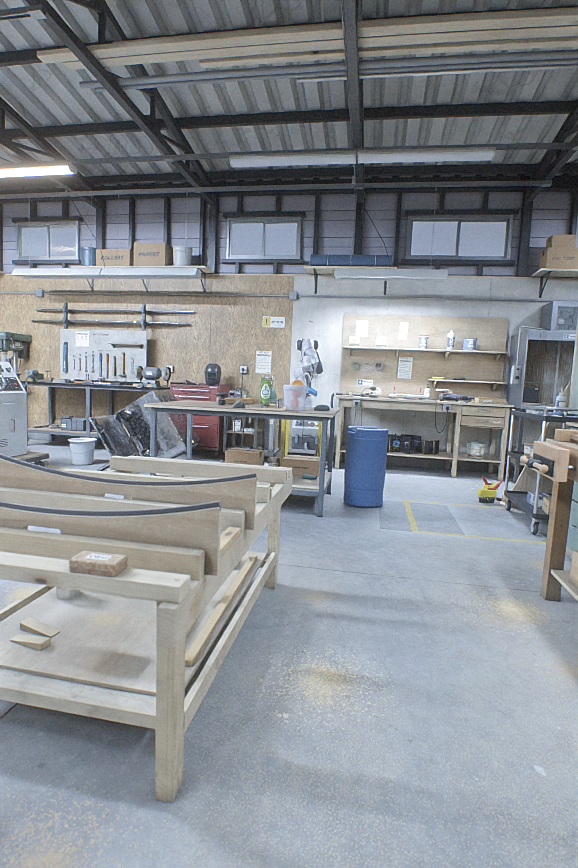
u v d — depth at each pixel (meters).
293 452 4.740
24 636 1.468
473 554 2.945
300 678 1.630
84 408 6.822
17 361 6.675
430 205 5.843
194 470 2.270
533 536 3.366
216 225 6.258
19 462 1.626
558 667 1.753
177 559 1.106
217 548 1.127
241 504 1.496
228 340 6.356
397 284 5.912
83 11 3.712
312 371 4.133
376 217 5.967
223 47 3.310
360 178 5.178
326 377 6.180
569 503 2.264
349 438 3.987
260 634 1.905
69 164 4.959
